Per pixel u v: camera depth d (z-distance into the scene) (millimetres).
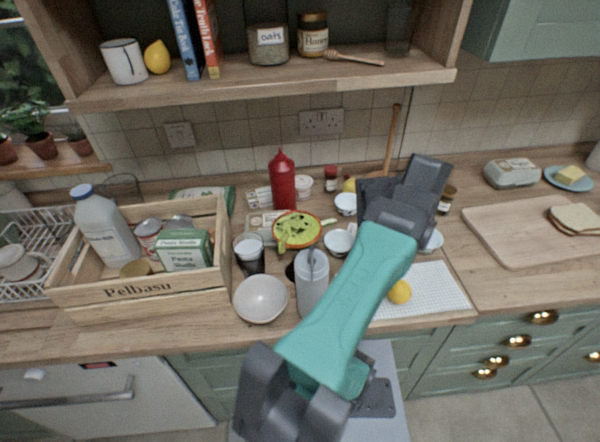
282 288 753
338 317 275
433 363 1027
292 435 262
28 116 991
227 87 653
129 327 748
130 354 715
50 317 778
